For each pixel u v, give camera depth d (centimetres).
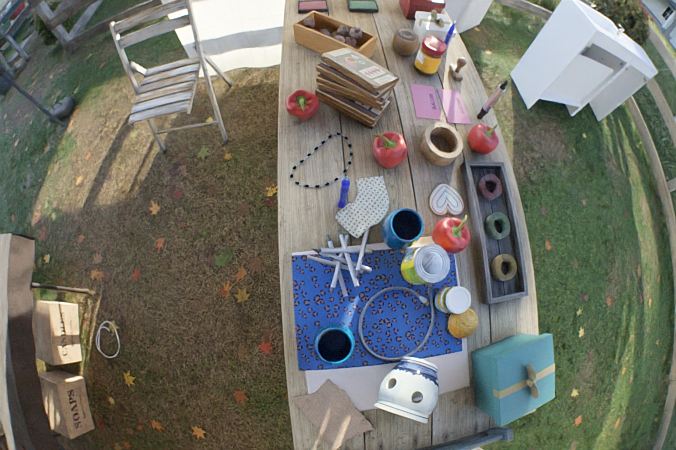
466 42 178.4
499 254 62.1
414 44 71.5
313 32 69.2
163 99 108.2
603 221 146.1
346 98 65.3
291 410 53.8
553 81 130.8
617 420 106.6
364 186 65.8
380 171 67.0
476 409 53.6
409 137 69.5
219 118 136.8
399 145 61.0
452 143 67.5
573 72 121.8
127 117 158.4
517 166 152.5
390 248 62.6
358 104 64.9
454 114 71.6
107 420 110.1
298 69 74.5
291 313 59.0
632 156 163.8
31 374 64.6
